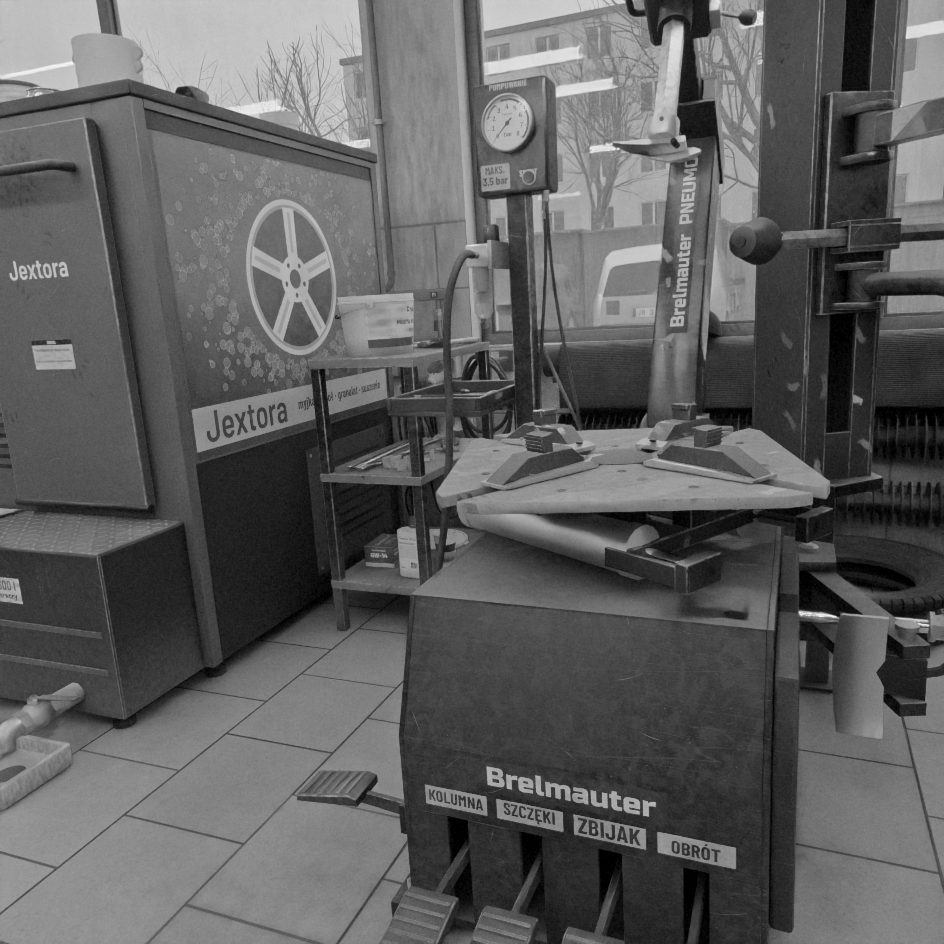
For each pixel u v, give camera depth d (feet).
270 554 7.233
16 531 6.265
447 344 5.390
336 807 4.929
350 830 4.708
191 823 4.869
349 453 8.446
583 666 3.415
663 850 3.297
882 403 7.919
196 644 6.474
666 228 6.435
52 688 6.023
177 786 5.256
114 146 5.735
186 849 4.639
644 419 6.216
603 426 9.263
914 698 4.168
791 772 3.187
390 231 9.921
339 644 7.281
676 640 3.285
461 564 4.137
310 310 7.698
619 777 3.302
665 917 3.369
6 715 6.359
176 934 4.021
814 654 6.006
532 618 3.526
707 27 5.635
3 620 6.036
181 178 6.063
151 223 5.782
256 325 6.938
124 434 6.167
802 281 4.823
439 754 3.624
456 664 3.633
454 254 9.838
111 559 5.643
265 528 7.152
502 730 3.513
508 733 3.501
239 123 6.623
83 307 6.028
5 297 6.303
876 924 3.838
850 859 4.263
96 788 5.295
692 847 3.244
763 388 5.362
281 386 7.298
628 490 3.506
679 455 3.801
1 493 7.032
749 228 4.292
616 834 3.365
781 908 3.338
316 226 7.755
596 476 3.806
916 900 3.972
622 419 9.078
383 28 9.541
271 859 4.507
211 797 5.114
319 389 7.040
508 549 4.337
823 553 5.279
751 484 3.487
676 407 4.475
